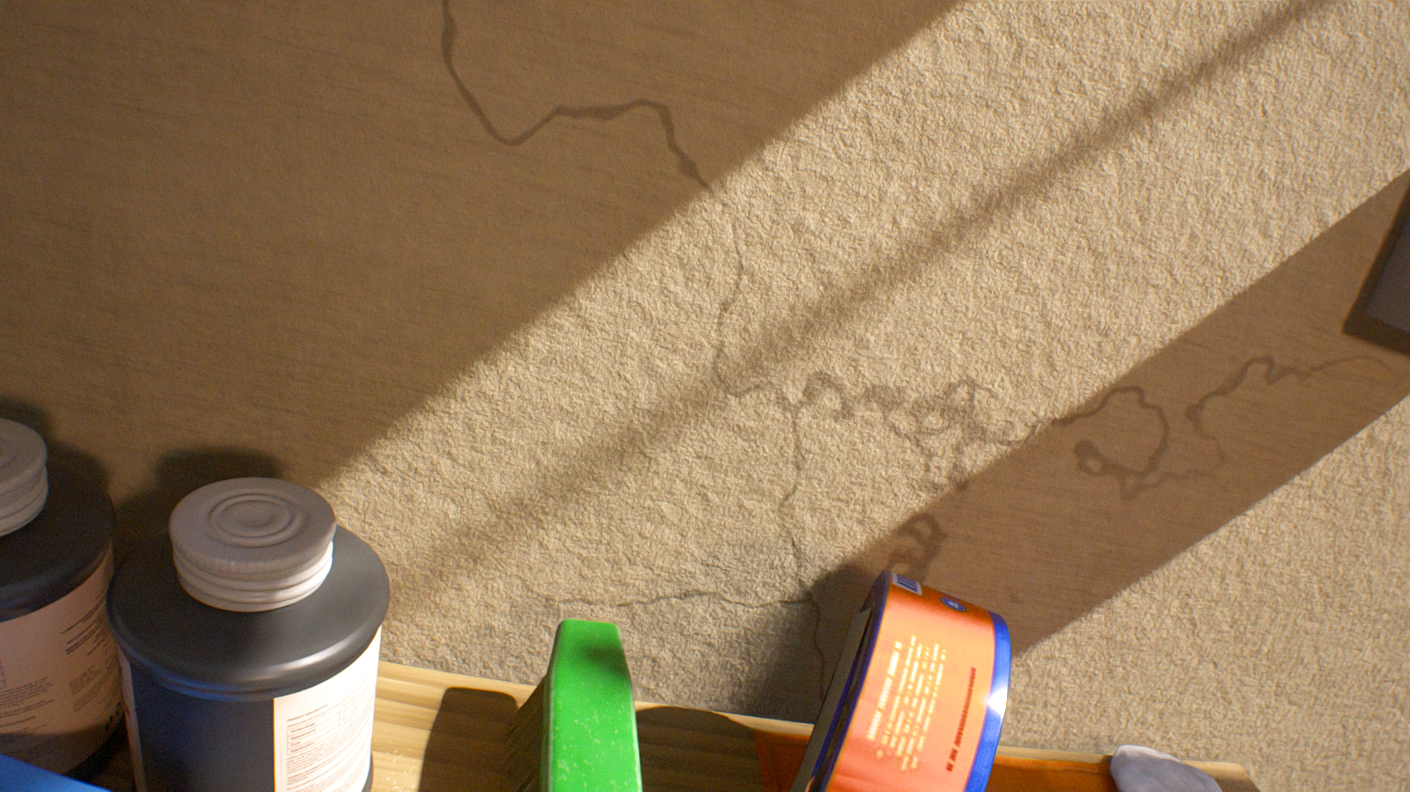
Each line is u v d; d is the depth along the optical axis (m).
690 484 0.356
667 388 0.336
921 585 0.308
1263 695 0.453
